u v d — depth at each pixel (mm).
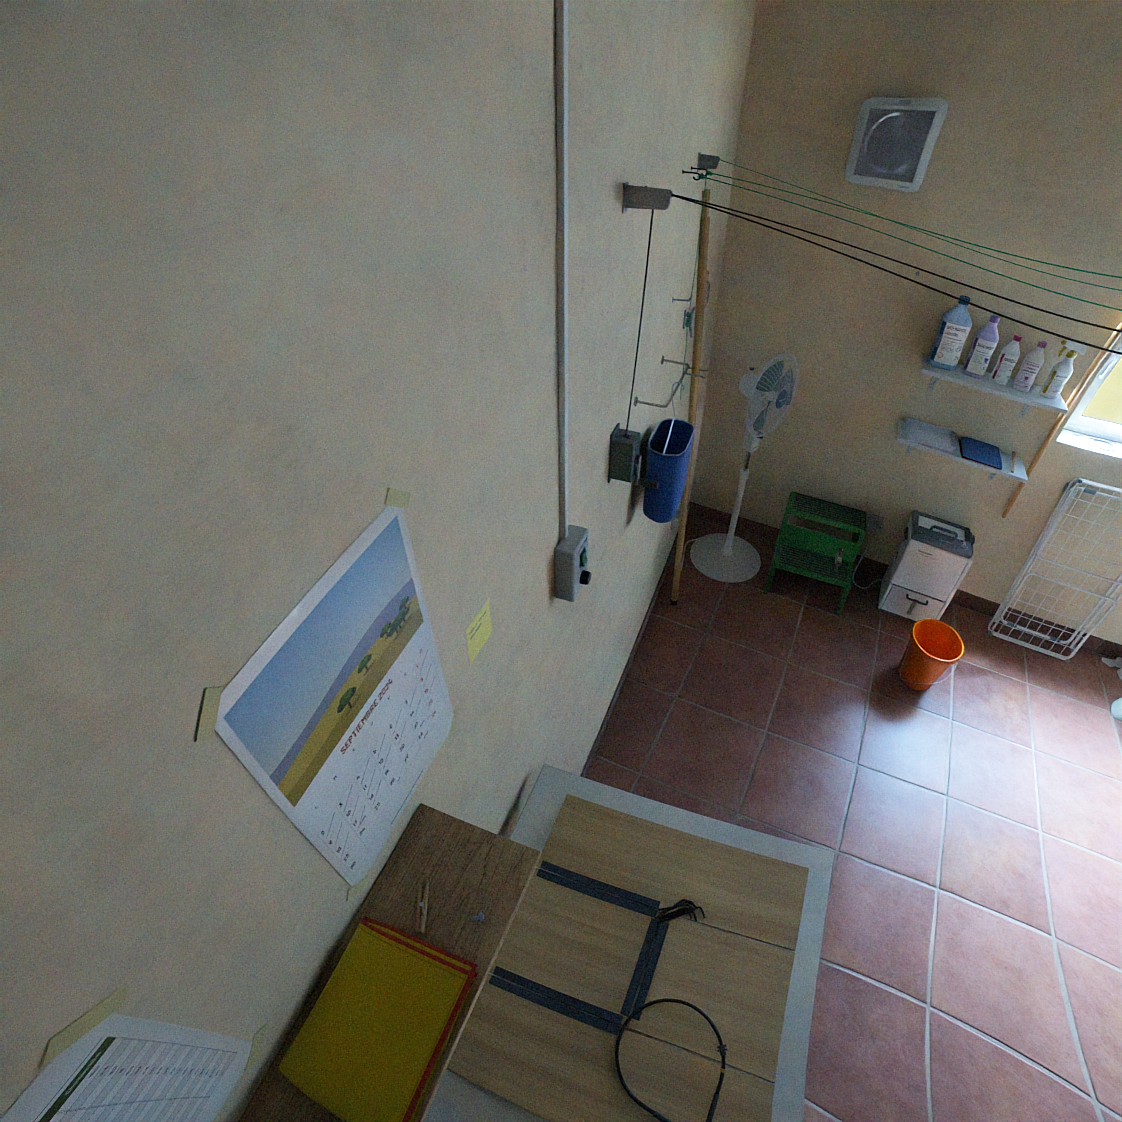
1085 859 1981
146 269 287
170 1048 444
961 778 2258
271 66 317
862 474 2870
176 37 270
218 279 333
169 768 393
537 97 630
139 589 341
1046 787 2201
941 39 1701
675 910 1167
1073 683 2593
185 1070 469
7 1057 326
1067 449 2263
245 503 417
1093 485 2253
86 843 335
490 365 735
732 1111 901
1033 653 2742
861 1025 1634
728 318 2703
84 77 242
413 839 821
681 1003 1028
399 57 410
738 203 2325
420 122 460
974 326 2168
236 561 422
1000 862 1987
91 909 347
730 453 3180
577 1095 923
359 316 478
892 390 2527
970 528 2731
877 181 1973
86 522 295
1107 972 1728
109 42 248
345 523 544
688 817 1348
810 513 2906
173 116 276
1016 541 2637
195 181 296
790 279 2440
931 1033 1611
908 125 1824
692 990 1053
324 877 642
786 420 2898
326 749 596
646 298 1388
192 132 287
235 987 513
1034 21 1617
